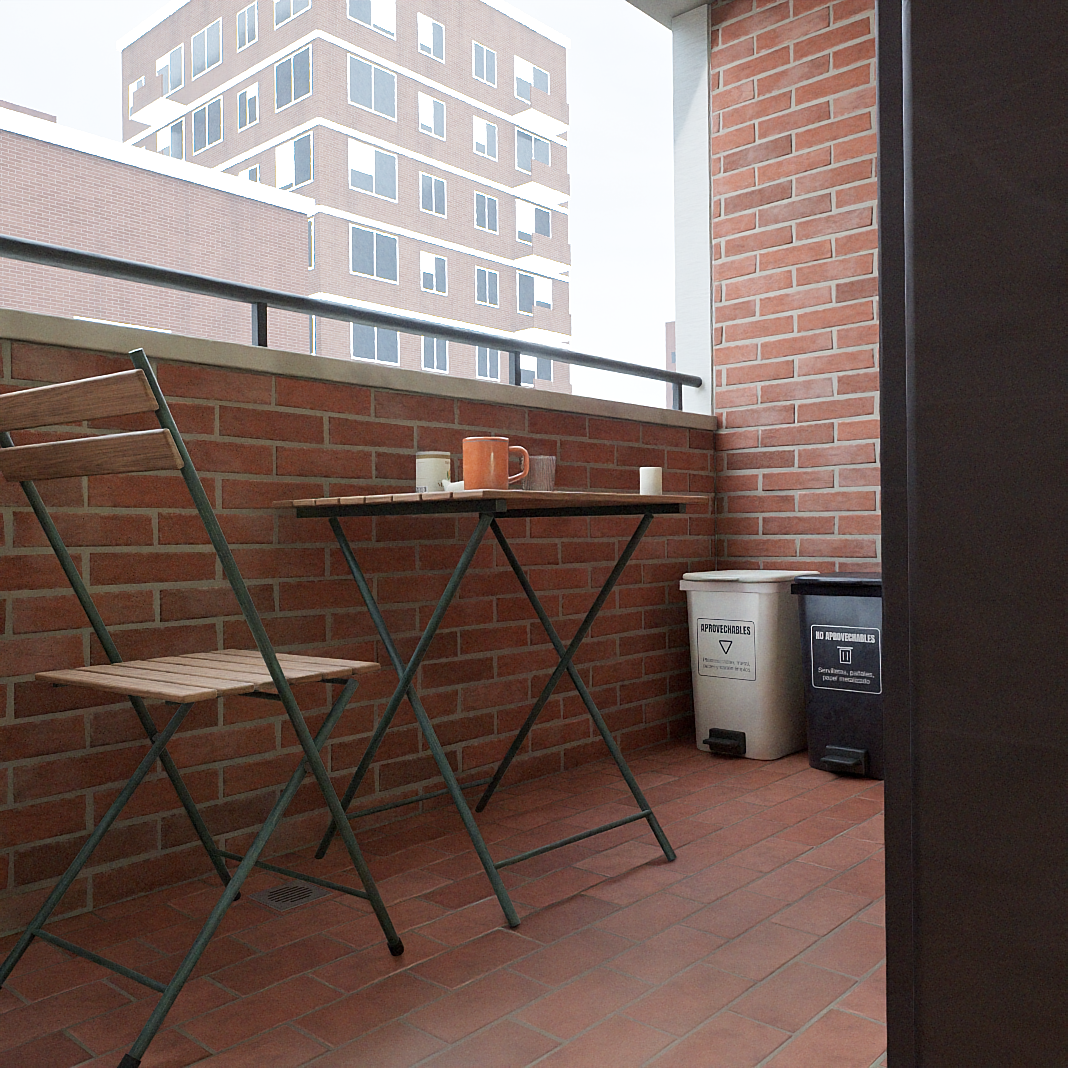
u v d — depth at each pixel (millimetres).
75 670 1477
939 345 83
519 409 2541
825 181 2981
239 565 1930
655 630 2991
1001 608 80
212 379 1890
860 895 1746
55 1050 1248
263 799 1967
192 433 1861
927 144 84
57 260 1723
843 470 2952
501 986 1410
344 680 1506
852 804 2320
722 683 2841
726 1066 1192
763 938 1565
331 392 2098
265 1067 1203
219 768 1898
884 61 194
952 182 83
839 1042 1246
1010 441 80
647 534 2958
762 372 3128
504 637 2492
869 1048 1231
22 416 1342
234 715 1920
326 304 2146
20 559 1629
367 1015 1330
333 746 2094
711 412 3256
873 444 2888
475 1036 1272
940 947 84
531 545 2570
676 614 3073
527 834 2120
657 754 2864
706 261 3262
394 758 2223
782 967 1465
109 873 1734
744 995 1378
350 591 2131
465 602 2391
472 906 1714
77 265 1750
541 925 1629
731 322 3206
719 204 3229
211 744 1883
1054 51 77
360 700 2148
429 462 2105
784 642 2791
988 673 81
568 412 2690
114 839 1740
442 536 2336
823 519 2995
